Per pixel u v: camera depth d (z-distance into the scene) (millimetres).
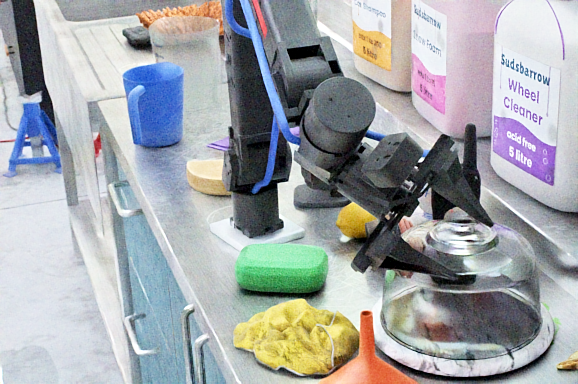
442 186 1104
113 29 2480
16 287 3242
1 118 4684
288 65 1095
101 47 2333
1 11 5524
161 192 1578
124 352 2500
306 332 1156
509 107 1380
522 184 1387
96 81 2094
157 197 1562
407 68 1767
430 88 1612
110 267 2899
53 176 4043
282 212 1496
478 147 1553
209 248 1403
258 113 1326
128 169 1693
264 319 1191
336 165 1068
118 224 2112
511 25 1342
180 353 1640
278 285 1272
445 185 1096
